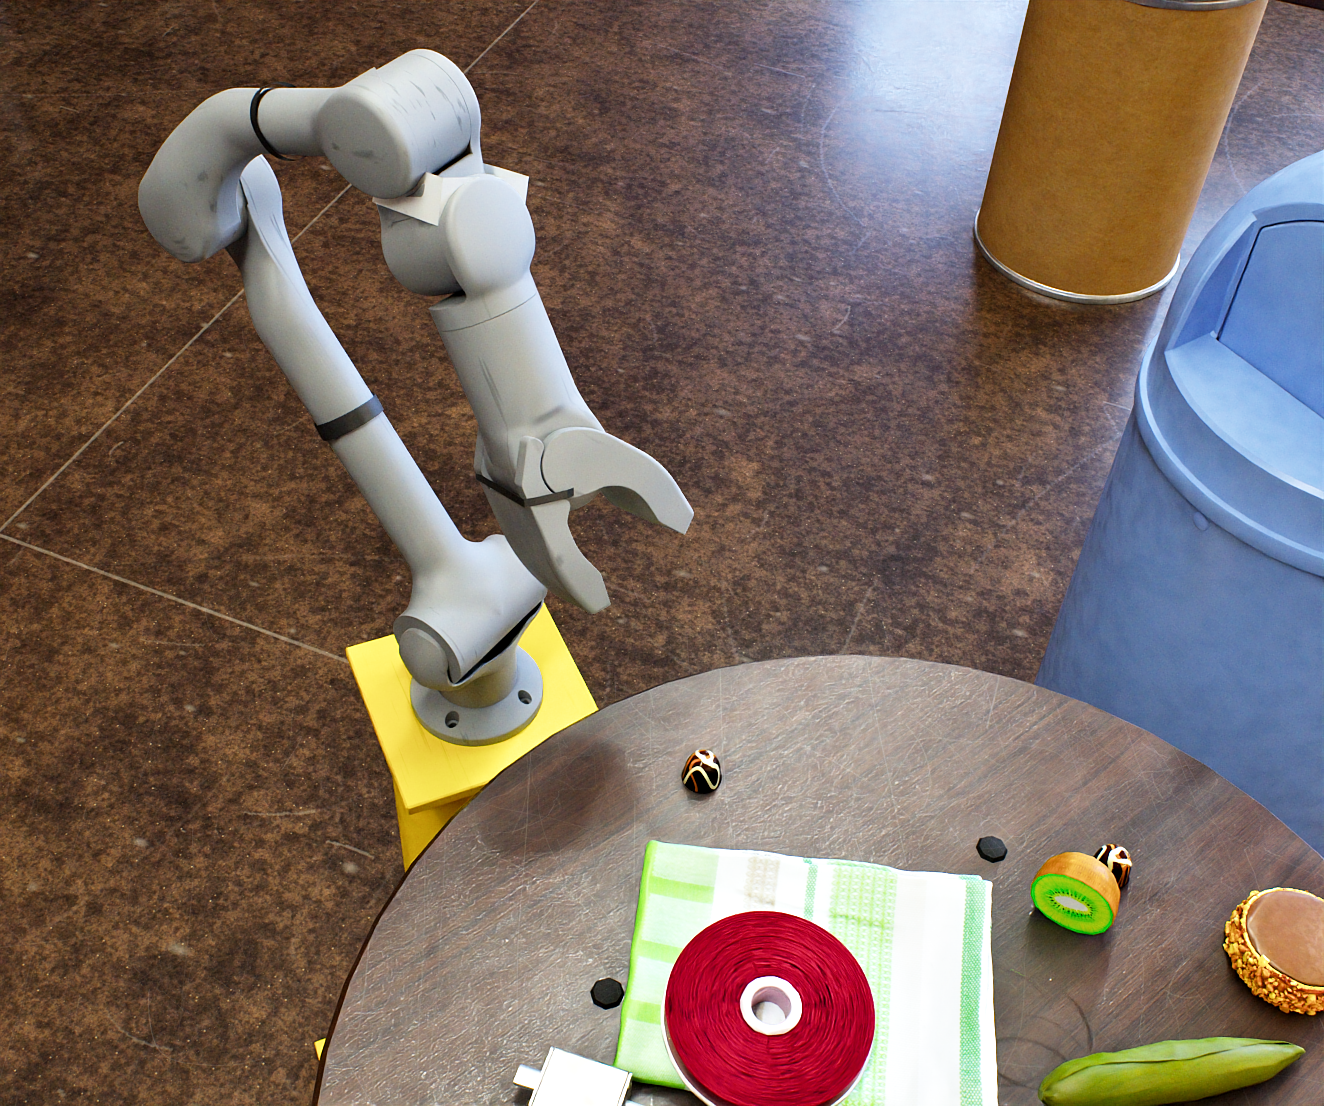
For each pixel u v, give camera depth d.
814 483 2.640
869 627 2.417
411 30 3.663
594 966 0.972
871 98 3.547
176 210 1.007
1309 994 0.955
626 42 3.673
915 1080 0.913
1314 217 1.479
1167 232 2.958
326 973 1.963
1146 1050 0.916
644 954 0.963
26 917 1.998
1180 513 1.622
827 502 2.609
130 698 2.251
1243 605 1.608
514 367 0.915
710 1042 0.899
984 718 1.125
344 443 1.091
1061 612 1.984
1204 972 0.990
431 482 2.596
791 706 1.124
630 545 2.516
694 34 3.716
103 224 3.061
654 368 2.833
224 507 2.531
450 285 0.906
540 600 1.187
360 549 2.480
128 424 2.659
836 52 3.689
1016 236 3.023
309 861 2.076
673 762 1.084
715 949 0.938
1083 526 2.599
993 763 1.097
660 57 3.631
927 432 2.746
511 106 3.446
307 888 2.047
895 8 3.860
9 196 3.112
